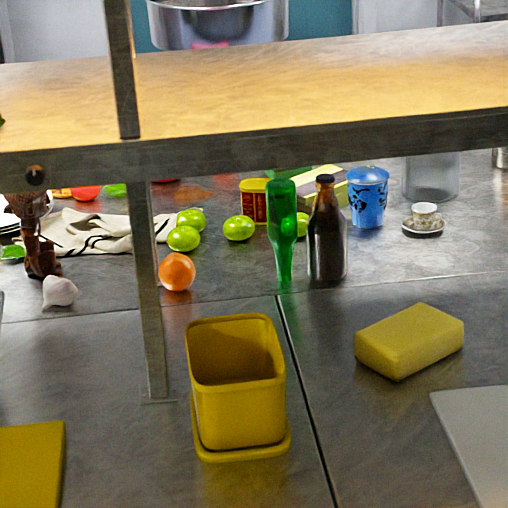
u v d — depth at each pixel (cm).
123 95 145.2
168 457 153.4
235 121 151.6
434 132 151.6
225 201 235.0
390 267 202.3
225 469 150.2
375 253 208.0
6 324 190.9
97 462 153.4
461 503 141.3
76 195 236.5
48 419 163.7
